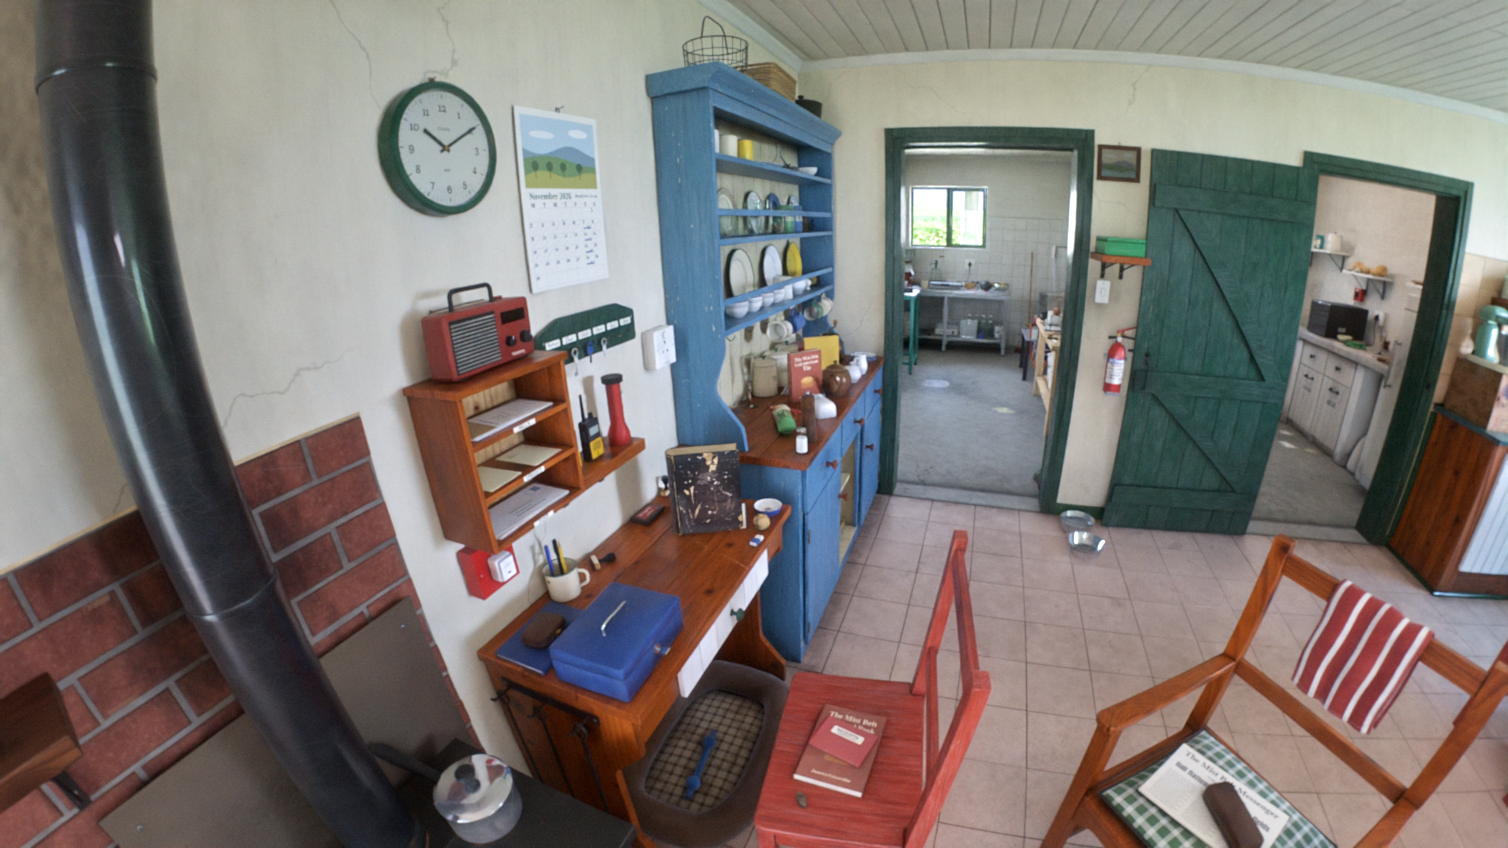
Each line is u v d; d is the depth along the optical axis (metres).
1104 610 2.230
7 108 0.291
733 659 2.067
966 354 6.815
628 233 1.554
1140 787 0.942
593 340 1.438
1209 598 2.191
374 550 0.899
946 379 5.774
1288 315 2.182
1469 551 1.693
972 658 0.878
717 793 1.499
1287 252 2.088
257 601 0.509
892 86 2.587
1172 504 2.682
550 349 1.287
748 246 2.326
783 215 2.181
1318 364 3.653
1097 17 1.743
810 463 1.815
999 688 1.894
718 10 1.823
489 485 1.018
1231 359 2.356
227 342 0.623
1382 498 2.275
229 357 0.629
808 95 2.750
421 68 0.844
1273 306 2.197
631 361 1.648
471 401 1.085
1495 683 0.498
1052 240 6.410
